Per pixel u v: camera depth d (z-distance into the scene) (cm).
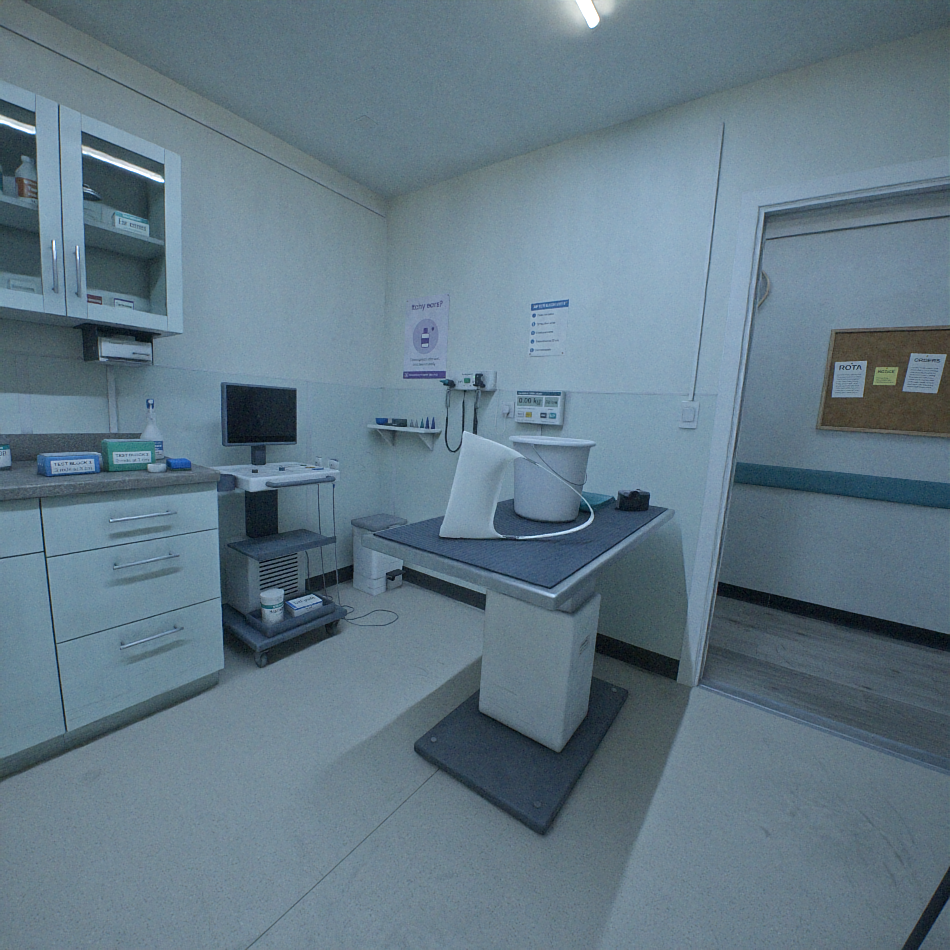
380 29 148.9
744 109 163.6
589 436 213.1
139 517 138.2
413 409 280.5
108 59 158.9
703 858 114.8
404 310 277.8
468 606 264.4
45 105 126.4
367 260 271.6
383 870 108.0
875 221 234.6
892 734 165.9
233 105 191.9
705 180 173.9
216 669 169.3
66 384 164.1
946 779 143.4
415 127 203.2
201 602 161.8
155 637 146.4
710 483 182.0
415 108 189.9
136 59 165.0
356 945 91.5
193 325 197.7
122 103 164.6
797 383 265.6
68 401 165.3
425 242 262.9
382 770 139.5
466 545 115.8
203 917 94.3
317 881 104.2
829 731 167.1
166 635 152.8
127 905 95.1
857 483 250.9
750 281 168.3
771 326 270.8
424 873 107.9
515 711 152.8
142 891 98.4
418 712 168.2
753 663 215.3
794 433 268.8
